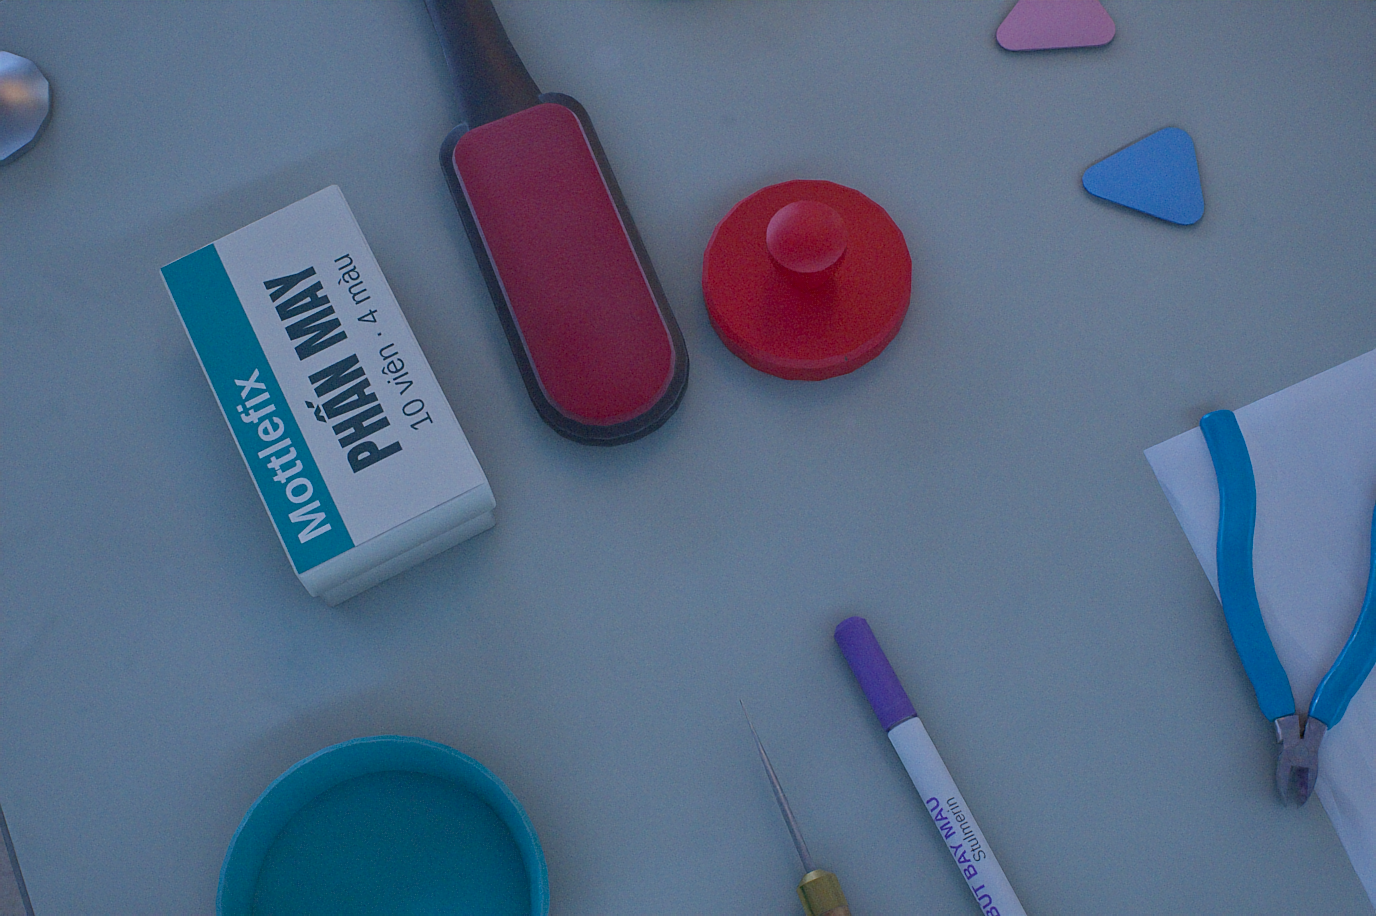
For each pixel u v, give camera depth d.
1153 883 0.603
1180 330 0.668
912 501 0.652
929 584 0.641
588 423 0.653
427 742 0.606
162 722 0.639
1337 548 0.636
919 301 0.677
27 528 0.666
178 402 0.680
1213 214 0.683
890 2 0.721
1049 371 0.666
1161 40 0.709
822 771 0.622
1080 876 0.605
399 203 0.703
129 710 0.642
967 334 0.672
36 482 0.672
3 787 0.635
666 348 0.657
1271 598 0.631
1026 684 0.628
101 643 0.650
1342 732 0.614
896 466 0.657
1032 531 0.646
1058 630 0.634
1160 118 0.698
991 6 0.718
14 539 0.665
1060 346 0.669
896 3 0.721
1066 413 0.660
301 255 0.652
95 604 0.655
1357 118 0.693
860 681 0.624
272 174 0.710
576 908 0.611
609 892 0.612
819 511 0.653
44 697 0.645
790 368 0.659
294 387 0.635
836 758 0.623
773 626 0.639
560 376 0.655
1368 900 0.597
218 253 0.654
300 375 0.637
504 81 0.701
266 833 0.608
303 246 0.653
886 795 0.618
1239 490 0.636
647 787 0.623
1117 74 0.705
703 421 0.666
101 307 0.695
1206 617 0.632
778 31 0.719
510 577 0.650
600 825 0.620
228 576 0.656
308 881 0.607
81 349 0.689
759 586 0.645
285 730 0.636
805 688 0.632
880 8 0.720
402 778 0.617
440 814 0.613
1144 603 0.635
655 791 0.623
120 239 0.704
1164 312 0.671
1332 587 0.631
